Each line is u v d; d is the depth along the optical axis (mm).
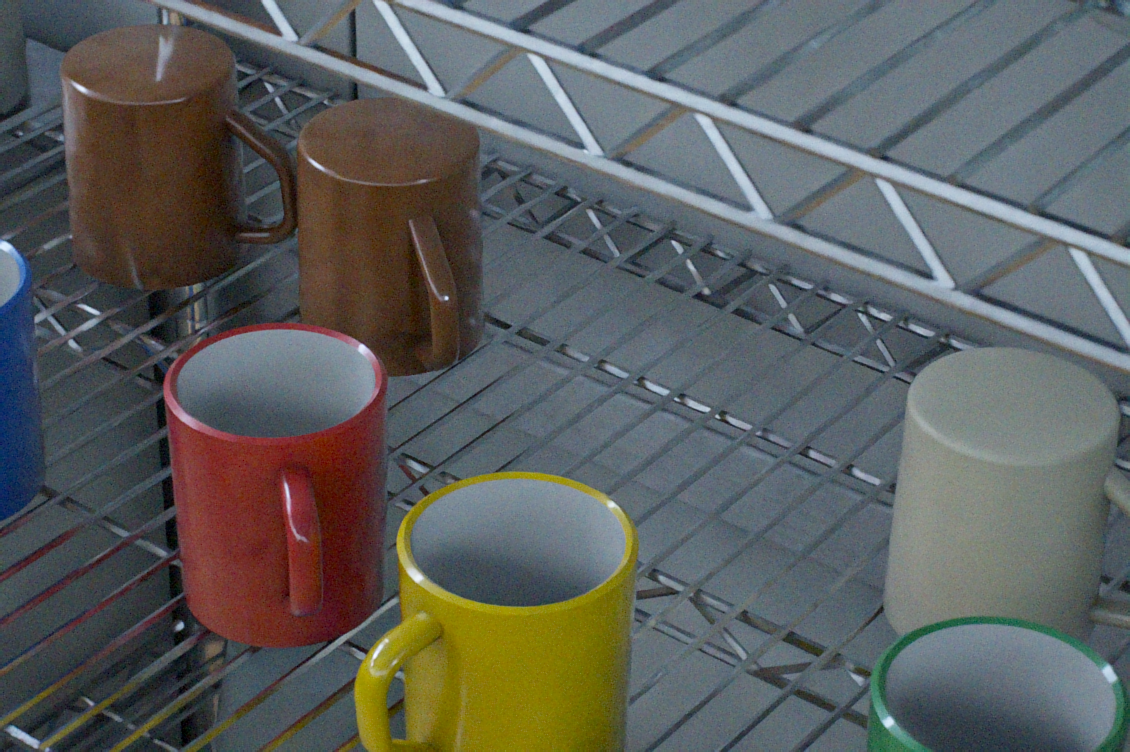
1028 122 676
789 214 691
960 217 1256
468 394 1504
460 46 1402
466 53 1401
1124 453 1251
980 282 663
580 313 1430
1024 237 1239
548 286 1436
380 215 1181
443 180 1182
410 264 1195
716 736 1505
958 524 1031
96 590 1672
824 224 1306
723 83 1307
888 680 911
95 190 1261
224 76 1252
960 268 1268
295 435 1098
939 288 671
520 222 1399
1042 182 1220
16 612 1080
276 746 1019
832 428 1358
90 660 1057
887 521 1357
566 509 995
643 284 1292
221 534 1037
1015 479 1013
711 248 1327
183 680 1631
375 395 1034
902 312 1274
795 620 1084
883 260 680
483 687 948
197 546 1050
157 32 1285
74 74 1249
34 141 1434
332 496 1030
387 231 1185
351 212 1183
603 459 1461
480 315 1241
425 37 1414
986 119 1224
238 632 1060
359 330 1212
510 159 1414
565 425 1194
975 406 1037
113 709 1652
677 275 1378
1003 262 658
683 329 1391
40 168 1442
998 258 1253
